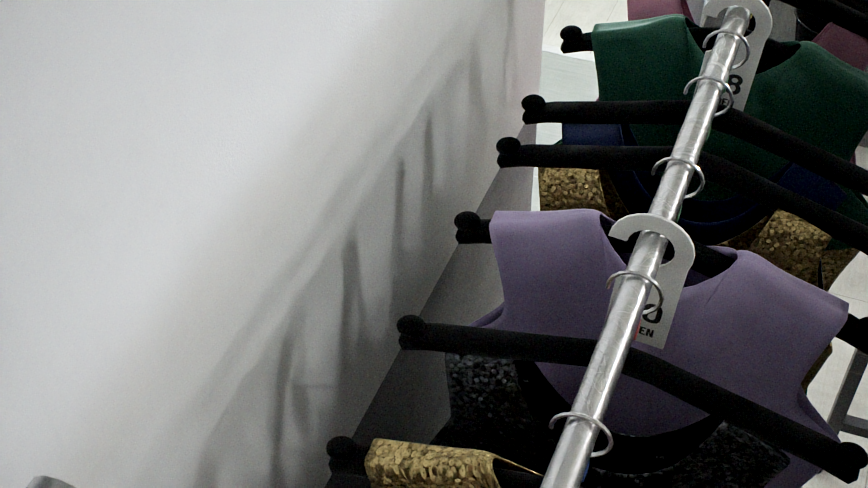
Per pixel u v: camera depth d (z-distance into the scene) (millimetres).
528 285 1147
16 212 666
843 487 2741
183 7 780
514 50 1661
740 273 1033
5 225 660
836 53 1396
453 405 1061
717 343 1077
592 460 1141
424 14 1249
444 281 1630
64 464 790
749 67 1204
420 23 1244
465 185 1600
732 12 1155
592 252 1085
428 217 1469
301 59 981
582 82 3909
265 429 1128
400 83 1234
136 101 755
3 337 686
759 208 1232
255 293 1019
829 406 2914
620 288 888
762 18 1159
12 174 654
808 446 937
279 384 1131
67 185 707
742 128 1188
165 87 785
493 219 1125
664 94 1360
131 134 760
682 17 1305
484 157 1660
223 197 910
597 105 1246
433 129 1390
